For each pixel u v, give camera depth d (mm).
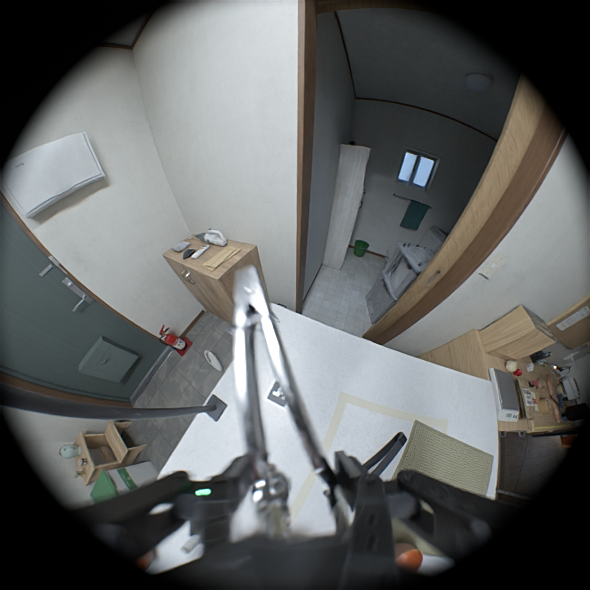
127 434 479
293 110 249
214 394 316
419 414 254
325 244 1811
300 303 1174
